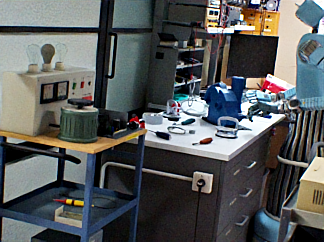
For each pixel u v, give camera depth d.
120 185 2.885
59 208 2.408
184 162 2.748
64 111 2.272
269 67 5.104
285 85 4.483
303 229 1.725
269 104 3.125
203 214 2.751
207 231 2.756
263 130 3.343
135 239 2.897
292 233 1.648
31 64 2.347
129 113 3.750
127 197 2.747
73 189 2.822
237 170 2.929
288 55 5.576
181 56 4.255
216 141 2.919
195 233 2.716
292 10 5.505
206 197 2.734
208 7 4.143
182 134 3.003
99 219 2.466
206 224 2.753
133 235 2.740
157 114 3.256
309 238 1.723
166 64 3.797
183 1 3.816
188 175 2.750
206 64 5.305
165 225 2.829
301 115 3.234
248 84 5.380
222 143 2.887
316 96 3.180
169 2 3.895
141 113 3.936
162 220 2.830
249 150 3.125
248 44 4.852
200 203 2.749
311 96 3.189
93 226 2.317
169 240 2.832
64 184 2.859
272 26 5.390
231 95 3.288
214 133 3.110
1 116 2.346
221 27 4.103
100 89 3.315
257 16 5.425
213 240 2.752
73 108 2.309
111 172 2.892
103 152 2.762
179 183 2.772
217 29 3.963
